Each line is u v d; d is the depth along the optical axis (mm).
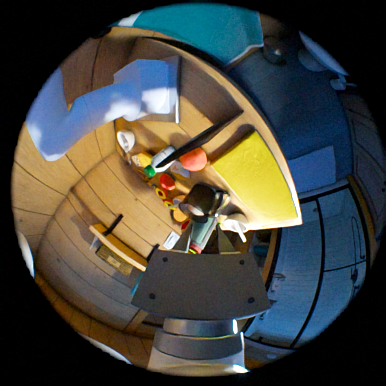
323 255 359
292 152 772
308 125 501
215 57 229
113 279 328
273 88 471
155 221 601
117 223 458
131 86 110
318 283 229
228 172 267
